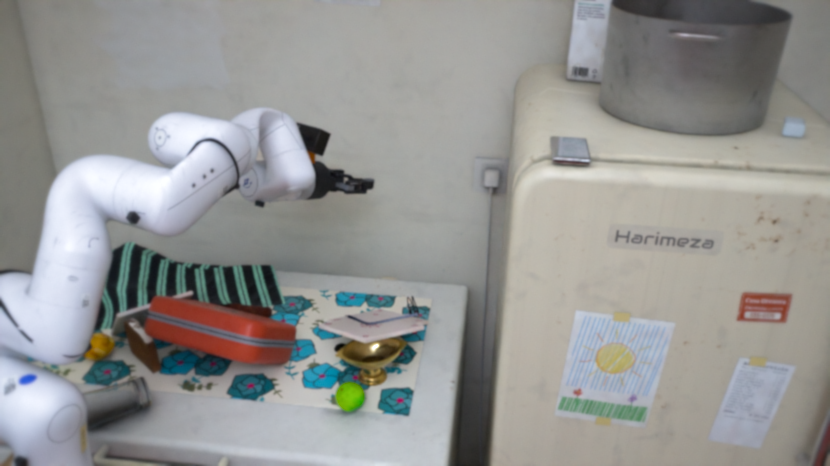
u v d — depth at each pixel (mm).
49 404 873
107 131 1781
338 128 1702
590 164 1025
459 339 1562
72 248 874
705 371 1132
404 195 1760
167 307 1371
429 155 1705
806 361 1101
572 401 1189
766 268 1039
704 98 1106
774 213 1000
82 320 895
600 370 1154
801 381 1118
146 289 1655
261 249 1882
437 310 1657
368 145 1712
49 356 881
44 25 1676
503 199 1733
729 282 1056
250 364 1466
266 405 1360
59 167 1844
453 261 1827
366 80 1641
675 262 1052
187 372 1440
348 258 1862
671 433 1195
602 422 1201
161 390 1390
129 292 1592
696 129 1131
